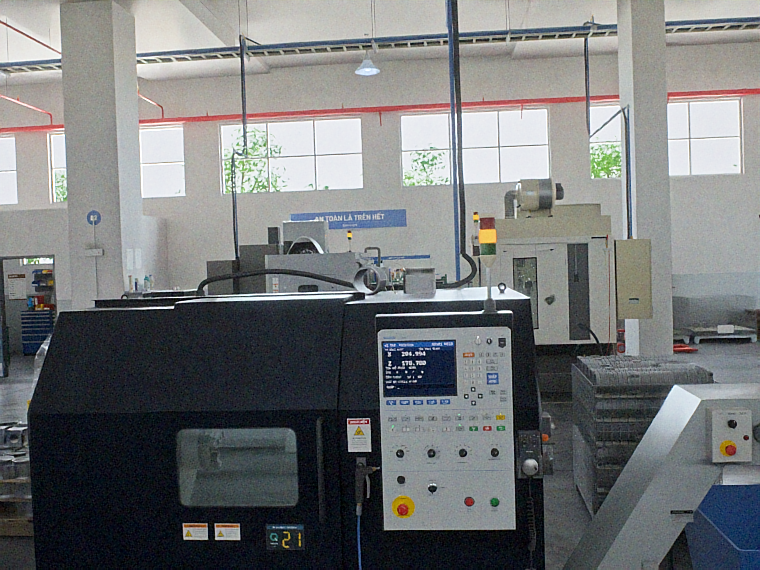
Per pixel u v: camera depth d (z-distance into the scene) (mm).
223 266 9859
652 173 9931
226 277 4369
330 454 2856
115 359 3109
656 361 5222
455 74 4283
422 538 2870
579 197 15744
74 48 10584
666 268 9960
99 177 10619
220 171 16450
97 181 10624
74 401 3010
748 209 15441
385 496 2618
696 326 15316
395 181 16080
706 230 15534
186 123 16446
